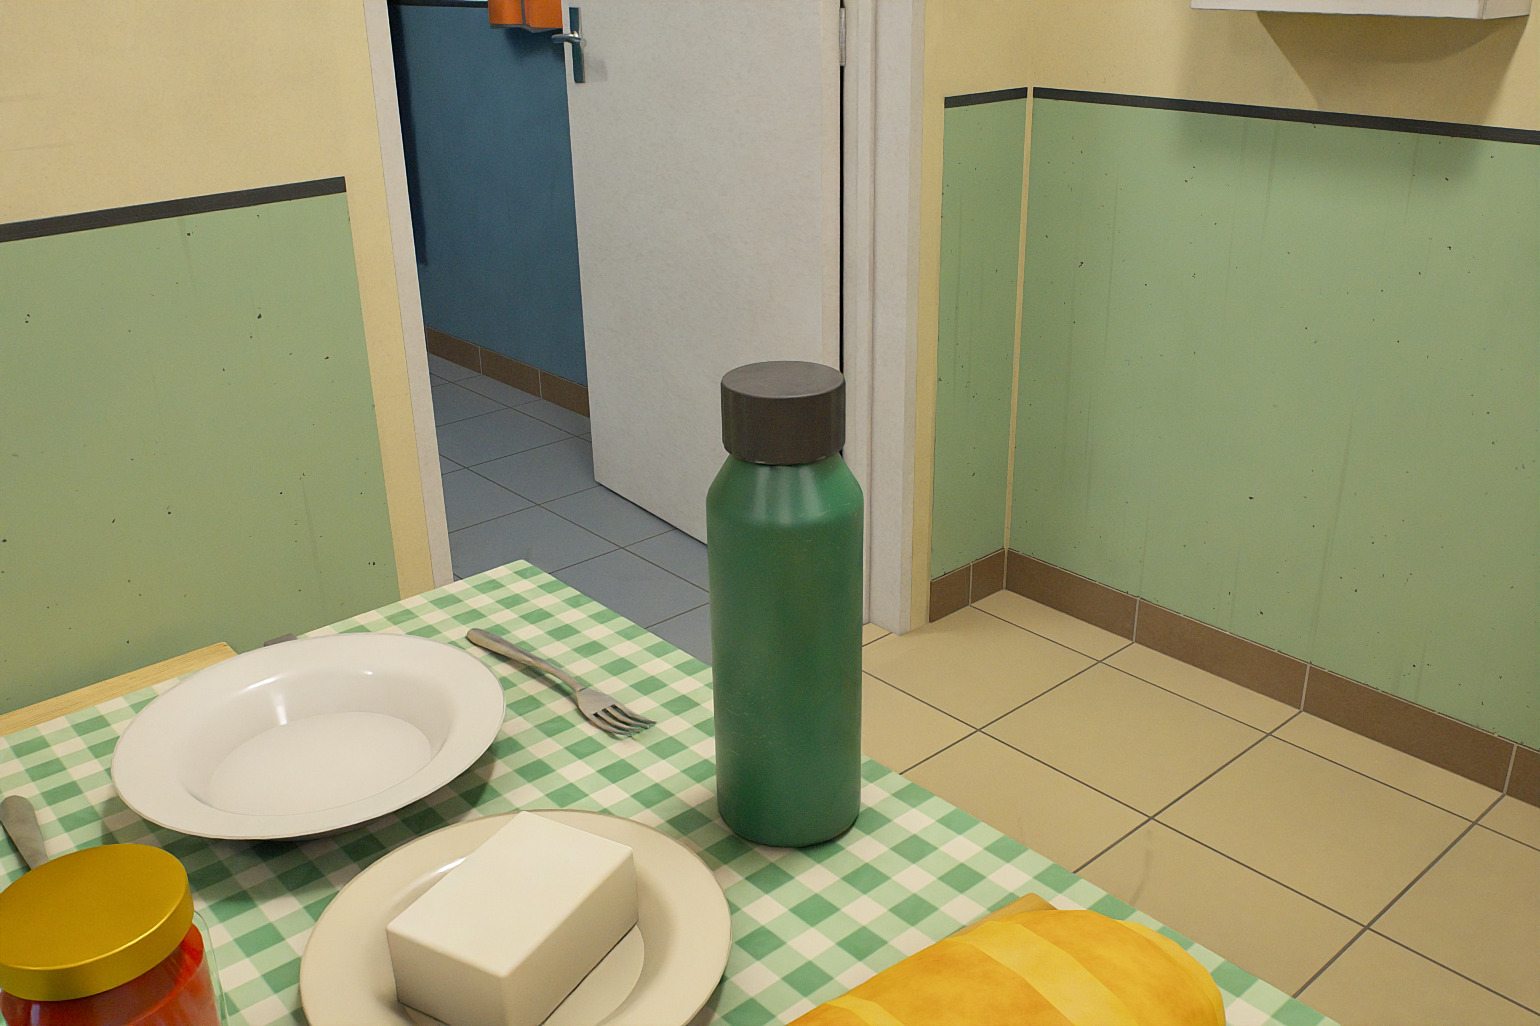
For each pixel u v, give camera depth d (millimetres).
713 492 676
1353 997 1640
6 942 489
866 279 2315
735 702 699
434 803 771
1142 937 547
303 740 825
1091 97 2239
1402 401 1980
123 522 1511
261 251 1529
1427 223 1883
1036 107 2328
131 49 1383
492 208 3793
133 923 498
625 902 651
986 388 2479
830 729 700
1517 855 1882
